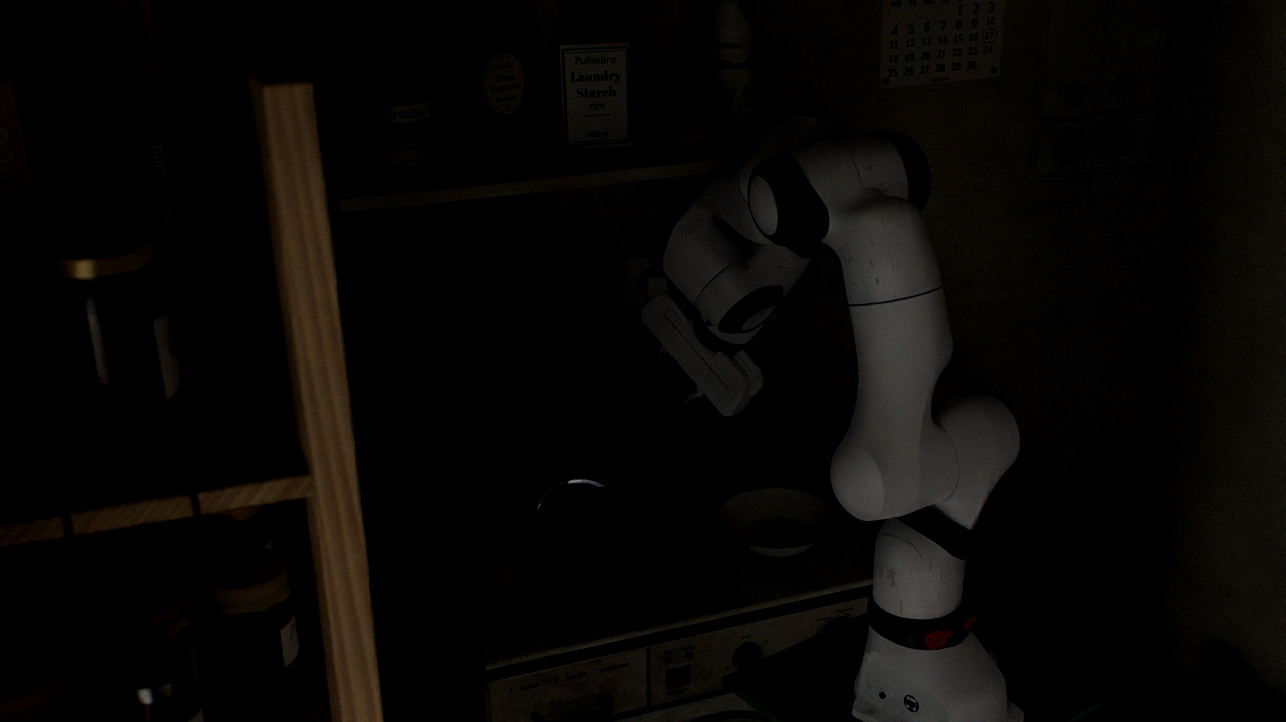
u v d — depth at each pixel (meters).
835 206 2.154
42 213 1.713
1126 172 3.339
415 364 2.912
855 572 2.700
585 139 2.748
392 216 2.784
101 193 1.802
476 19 2.588
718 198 2.388
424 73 2.580
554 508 2.643
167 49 2.543
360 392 2.893
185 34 2.544
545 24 2.752
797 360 3.226
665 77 2.873
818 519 2.772
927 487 2.173
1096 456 3.650
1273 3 3.065
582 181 2.674
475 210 2.837
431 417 2.966
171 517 1.343
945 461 2.182
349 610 1.440
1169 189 3.411
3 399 1.444
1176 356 3.491
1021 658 2.481
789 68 2.959
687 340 2.730
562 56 2.678
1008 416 2.257
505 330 2.952
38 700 1.476
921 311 2.143
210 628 1.634
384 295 2.837
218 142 2.627
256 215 2.697
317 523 1.397
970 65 3.101
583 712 2.572
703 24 2.860
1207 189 3.311
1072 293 3.429
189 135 2.606
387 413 2.930
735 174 2.359
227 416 1.442
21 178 1.563
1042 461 3.592
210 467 1.374
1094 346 3.514
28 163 1.561
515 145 2.690
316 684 1.684
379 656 3.133
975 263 3.299
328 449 1.369
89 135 2.551
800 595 2.642
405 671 2.967
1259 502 3.351
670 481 2.880
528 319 2.961
